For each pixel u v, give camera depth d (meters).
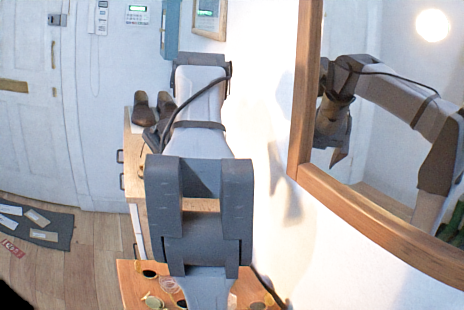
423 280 0.202
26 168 1.507
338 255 0.350
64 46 1.671
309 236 0.425
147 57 1.902
